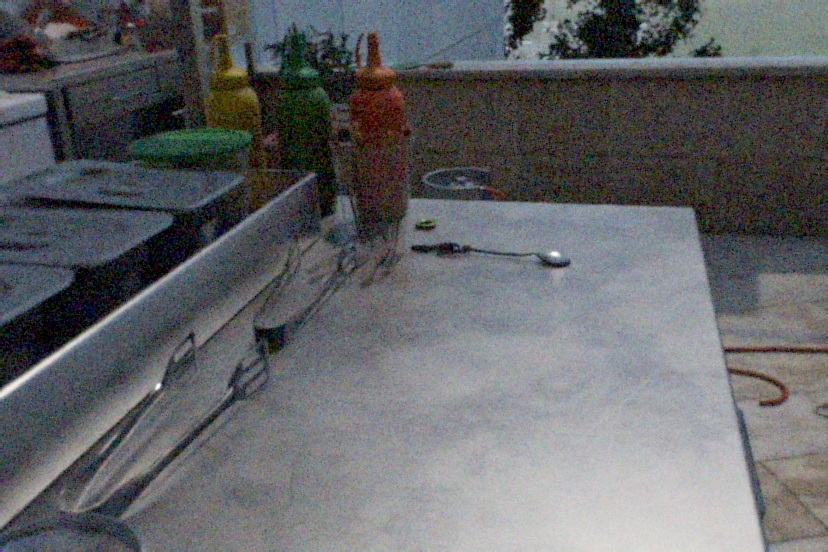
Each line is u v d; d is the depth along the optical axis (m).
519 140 3.470
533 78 3.332
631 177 3.407
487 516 0.399
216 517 0.407
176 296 0.548
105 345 0.475
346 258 0.752
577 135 3.398
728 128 3.235
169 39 2.935
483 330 0.596
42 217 0.585
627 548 0.374
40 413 0.425
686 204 3.392
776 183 3.268
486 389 0.515
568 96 3.345
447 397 0.508
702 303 0.624
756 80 3.141
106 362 0.477
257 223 0.664
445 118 3.518
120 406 0.494
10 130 2.176
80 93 2.424
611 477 0.424
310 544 0.385
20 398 0.409
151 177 0.678
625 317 0.606
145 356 0.517
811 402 2.135
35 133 2.268
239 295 0.641
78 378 0.453
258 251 0.669
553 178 3.496
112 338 0.481
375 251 0.767
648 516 0.394
